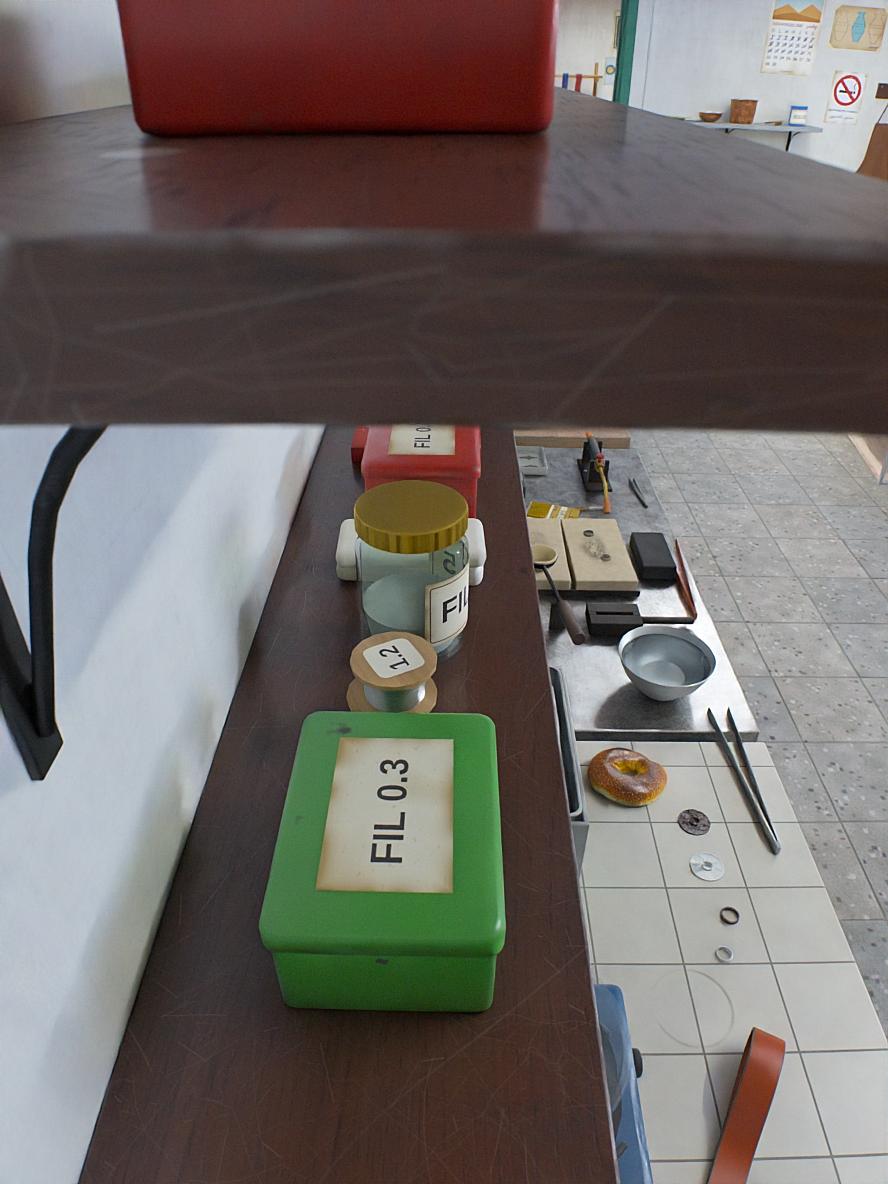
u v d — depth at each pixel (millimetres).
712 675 1272
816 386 79
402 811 341
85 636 288
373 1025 324
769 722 2403
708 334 76
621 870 969
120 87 303
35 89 239
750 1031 802
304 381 79
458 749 371
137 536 336
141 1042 316
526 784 434
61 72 255
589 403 80
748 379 78
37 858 253
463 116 159
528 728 469
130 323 76
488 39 151
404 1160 282
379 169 110
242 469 507
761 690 2523
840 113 4326
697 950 880
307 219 76
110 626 310
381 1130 291
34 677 232
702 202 88
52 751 256
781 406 80
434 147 138
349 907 302
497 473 746
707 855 985
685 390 79
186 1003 331
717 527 3380
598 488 1788
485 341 77
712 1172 686
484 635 543
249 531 528
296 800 346
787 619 2838
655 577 1496
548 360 78
